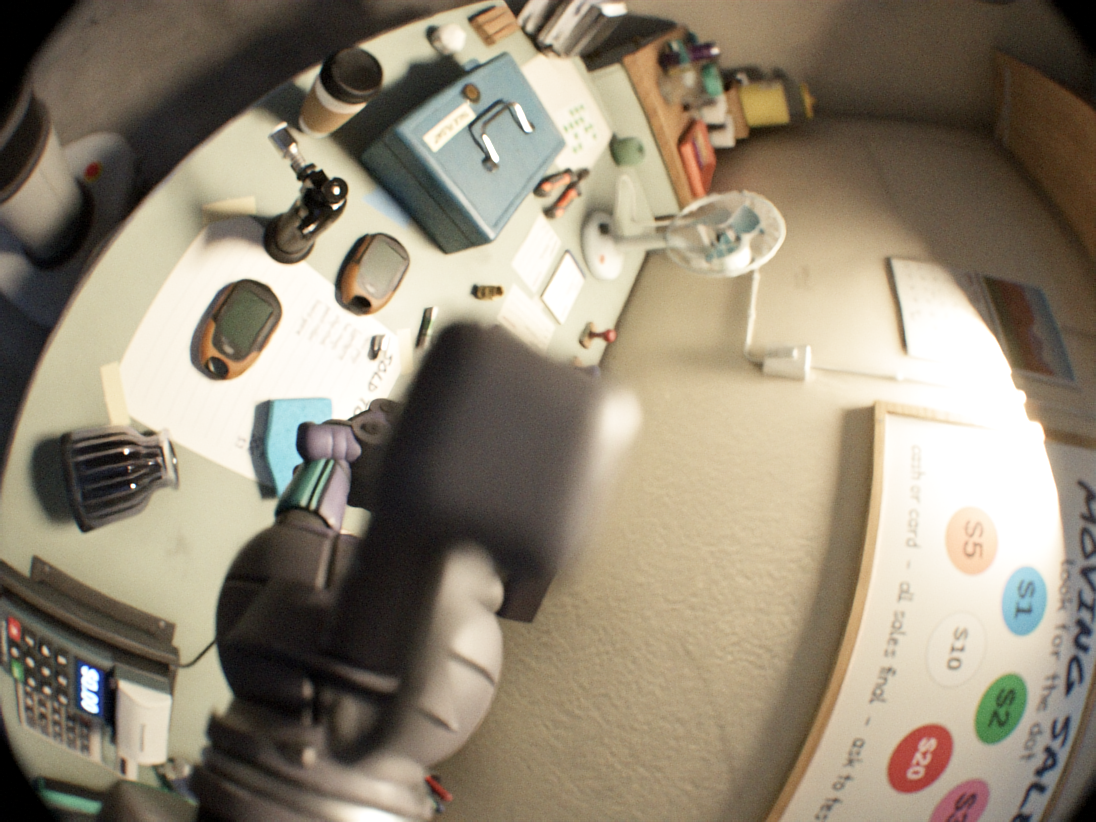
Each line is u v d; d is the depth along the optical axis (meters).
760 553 0.475
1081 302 0.248
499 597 0.072
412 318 0.427
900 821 0.153
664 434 0.651
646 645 0.481
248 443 0.285
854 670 0.321
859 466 0.458
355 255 0.338
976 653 0.228
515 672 0.539
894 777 0.203
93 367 0.144
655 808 0.332
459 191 0.346
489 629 0.062
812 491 0.480
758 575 0.461
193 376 0.231
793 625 0.401
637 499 0.612
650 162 0.852
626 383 0.750
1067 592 0.157
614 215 0.758
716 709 0.387
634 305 0.859
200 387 0.239
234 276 0.248
